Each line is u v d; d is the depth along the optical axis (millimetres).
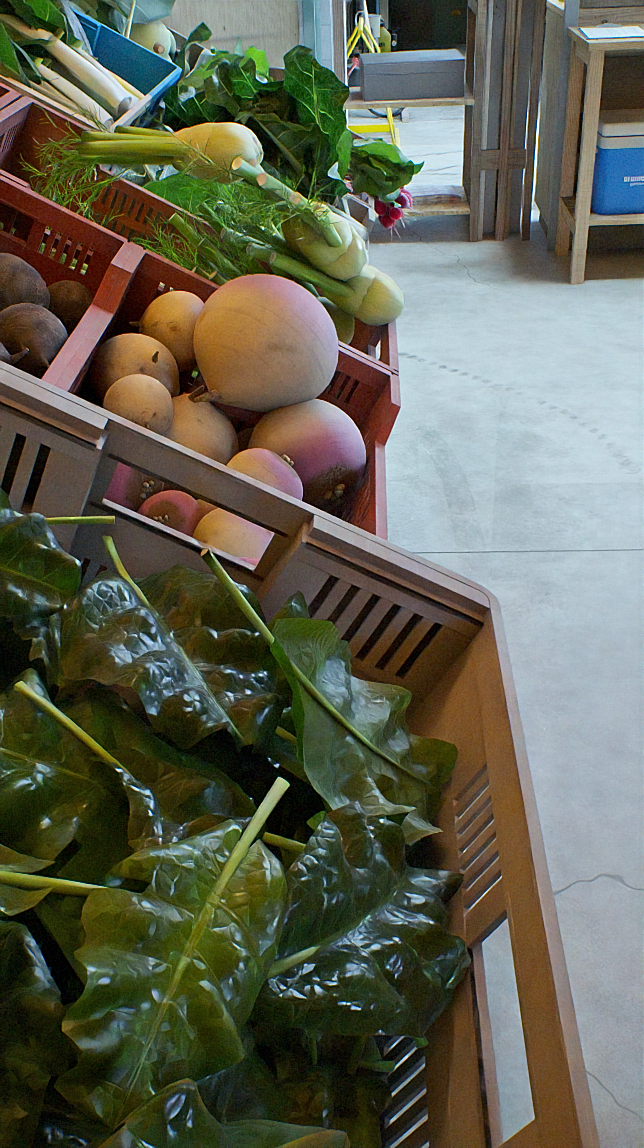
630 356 3679
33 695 500
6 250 1115
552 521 2753
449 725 666
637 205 4265
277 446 1031
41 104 1334
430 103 4634
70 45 1500
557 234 4661
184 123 1822
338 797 559
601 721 2092
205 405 1044
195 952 405
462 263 4658
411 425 3277
